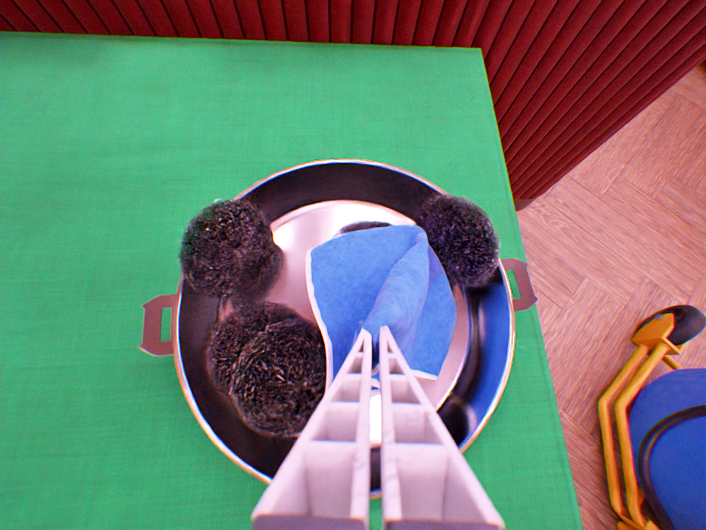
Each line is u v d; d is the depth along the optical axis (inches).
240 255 10.73
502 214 14.68
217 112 15.40
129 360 11.70
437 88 16.81
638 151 52.99
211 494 10.59
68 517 10.15
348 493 3.19
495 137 16.05
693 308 38.00
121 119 14.92
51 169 13.88
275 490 2.62
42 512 10.14
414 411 3.58
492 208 14.75
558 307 43.50
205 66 16.24
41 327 11.85
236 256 10.39
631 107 28.55
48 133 14.43
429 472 3.04
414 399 3.94
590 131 31.41
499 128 30.25
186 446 10.97
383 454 3.00
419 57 17.43
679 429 30.03
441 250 11.62
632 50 22.89
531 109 27.95
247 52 16.72
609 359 41.72
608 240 47.30
